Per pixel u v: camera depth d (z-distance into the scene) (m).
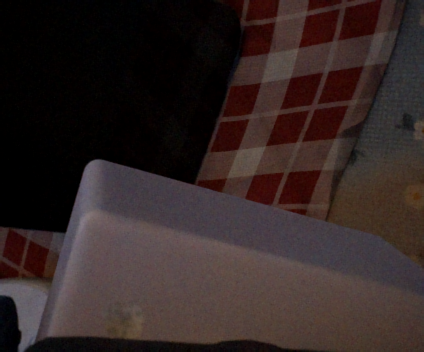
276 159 0.234
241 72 0.246
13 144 0.172
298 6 0.238
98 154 0.201
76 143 0.191
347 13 0.228
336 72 0.227
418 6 0.218
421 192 0.210
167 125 0.222
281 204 0.231
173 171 0.234
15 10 0.159
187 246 0.084
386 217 0.215
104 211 0.082
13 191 0.177
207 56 0.228
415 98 0.215
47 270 0.278
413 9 0.219
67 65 0.178
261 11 0.245
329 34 0.230
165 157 0.227
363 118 0.221
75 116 0.187
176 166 0.234
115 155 0.206
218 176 0.245
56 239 0.278
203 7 0.217
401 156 0.215
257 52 0.244
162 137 0.222
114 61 0.192
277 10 0.242
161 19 0.203
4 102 0.166
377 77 0.220
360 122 0.221
